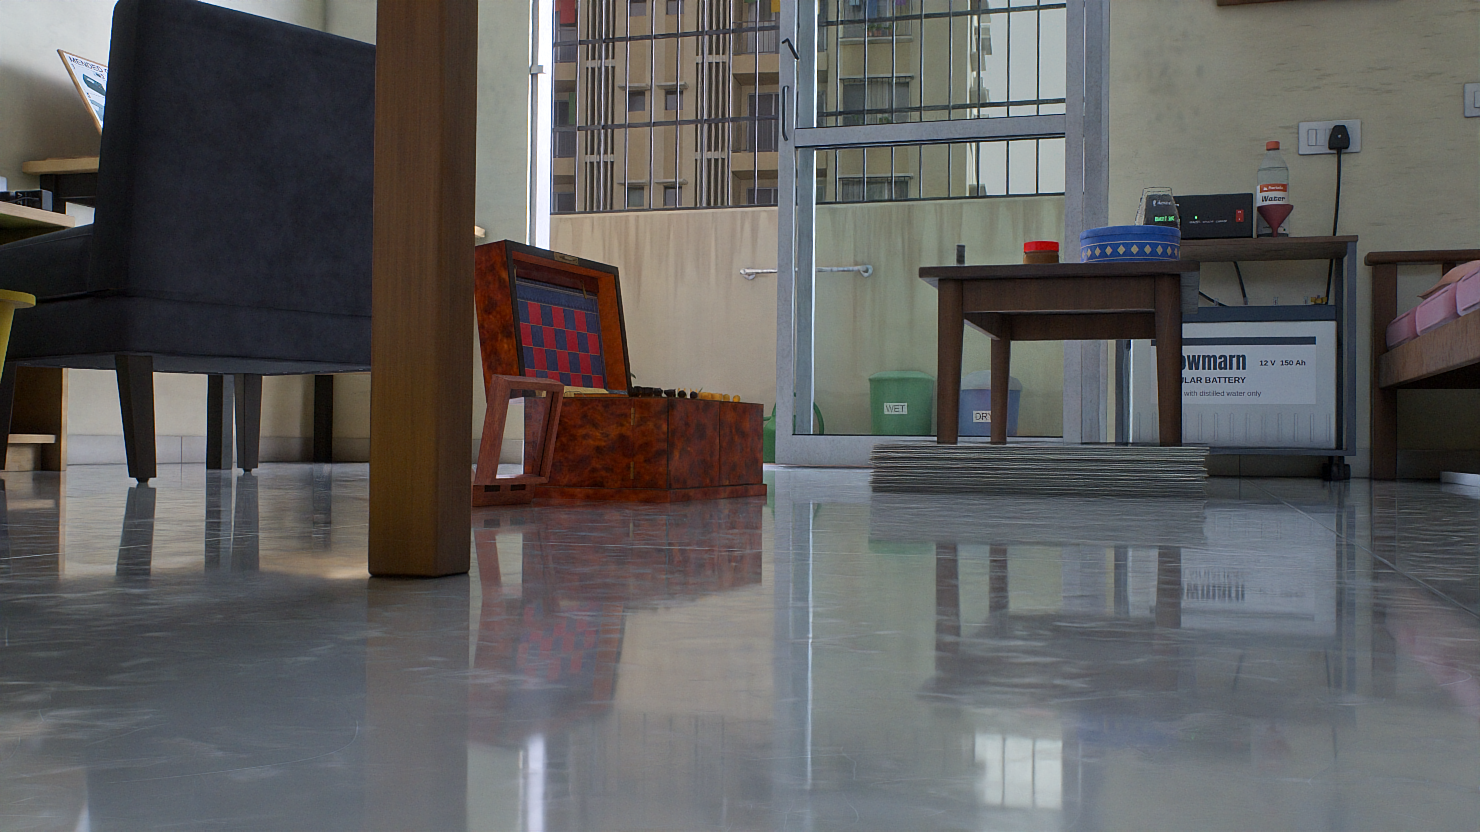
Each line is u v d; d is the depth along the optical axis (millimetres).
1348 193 3935
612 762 354
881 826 298
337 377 4843
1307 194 3965
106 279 2443
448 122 826
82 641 552
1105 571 908
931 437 4293
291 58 2603
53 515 1409
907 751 370
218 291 2545
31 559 911
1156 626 633
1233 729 404
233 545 1046
